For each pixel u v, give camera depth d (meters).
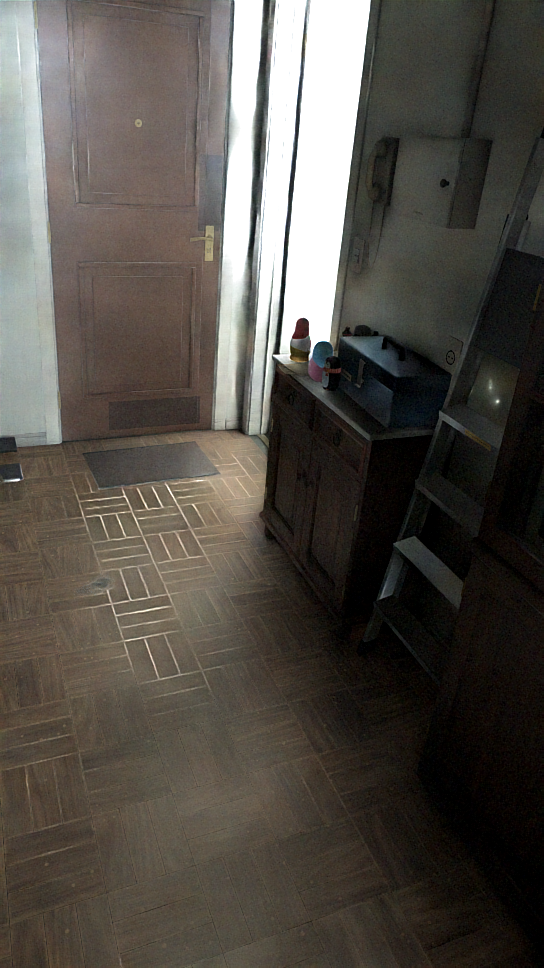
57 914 1.578
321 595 2.513
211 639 2.428
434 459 2.100
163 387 3.777
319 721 2.136
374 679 2.315
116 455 3.616
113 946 1.528
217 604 2.602
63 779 1.889
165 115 3.178
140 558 2.826
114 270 3.409
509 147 1.882
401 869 1.734
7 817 1.779
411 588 2.446
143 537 2.966
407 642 2.136
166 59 3.079
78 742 2.001
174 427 3.908
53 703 2.121
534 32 1.764
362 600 2.384
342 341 2.355
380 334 2.573
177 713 2.122
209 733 2.064
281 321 3.702
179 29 3.046
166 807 1.837
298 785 1.927
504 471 1.518
